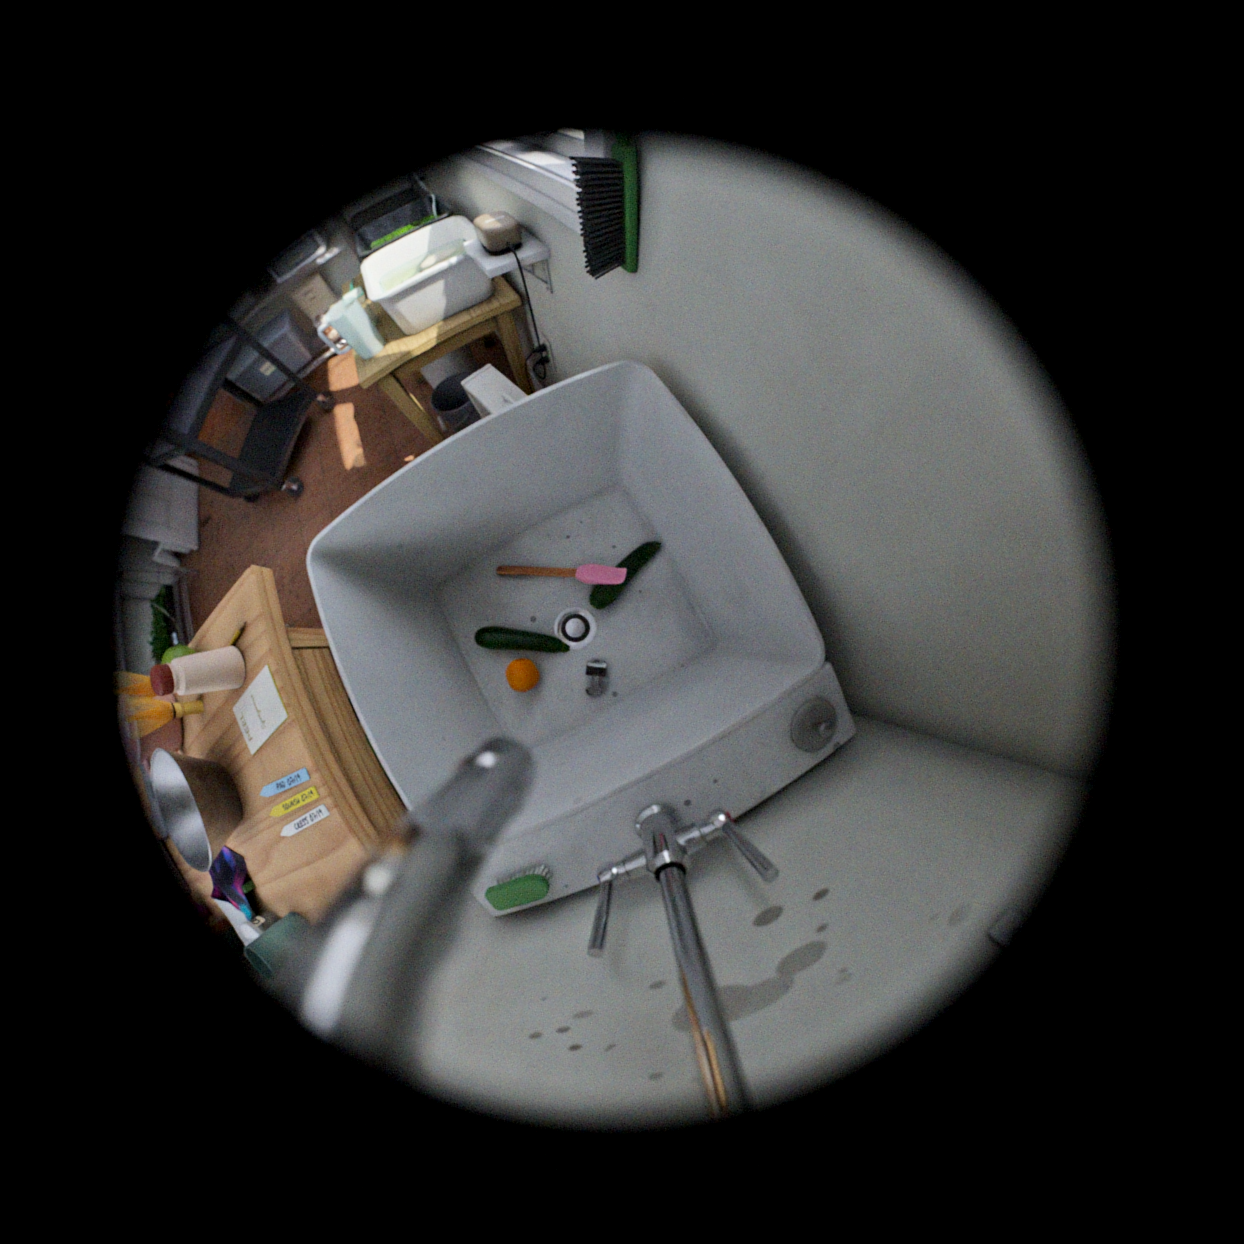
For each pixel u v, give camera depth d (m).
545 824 0.294
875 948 0.109
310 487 1.161
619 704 0.603
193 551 1.130
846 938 0.127
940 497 0.146
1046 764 0.110
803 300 0.142
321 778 0.253
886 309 0.101
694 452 0.340
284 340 0.830
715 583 0.487
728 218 0.128
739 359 0.240
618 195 0.157
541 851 0.293
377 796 0.336
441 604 0.607
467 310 0.566
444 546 0.502
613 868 0.241
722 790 0.299
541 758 0.511
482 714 0.558
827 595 0.328
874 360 0.132
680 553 0.557
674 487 0.438
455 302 0.528
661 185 0.134
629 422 0.428
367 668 0.337
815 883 0.185
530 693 0.606
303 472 1.163
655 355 0.354
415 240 0.431
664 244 0.193
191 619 1.114
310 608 1.141
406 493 0.339
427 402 1.186
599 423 0.413
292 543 1.149
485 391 0.669
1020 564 0.108
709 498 0.370
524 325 0.772
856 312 0.118
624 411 0.406
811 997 0.103
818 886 0.181
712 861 0.276
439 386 0.960
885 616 0.251
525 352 0.981
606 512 0.621
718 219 0.134
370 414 1.180
